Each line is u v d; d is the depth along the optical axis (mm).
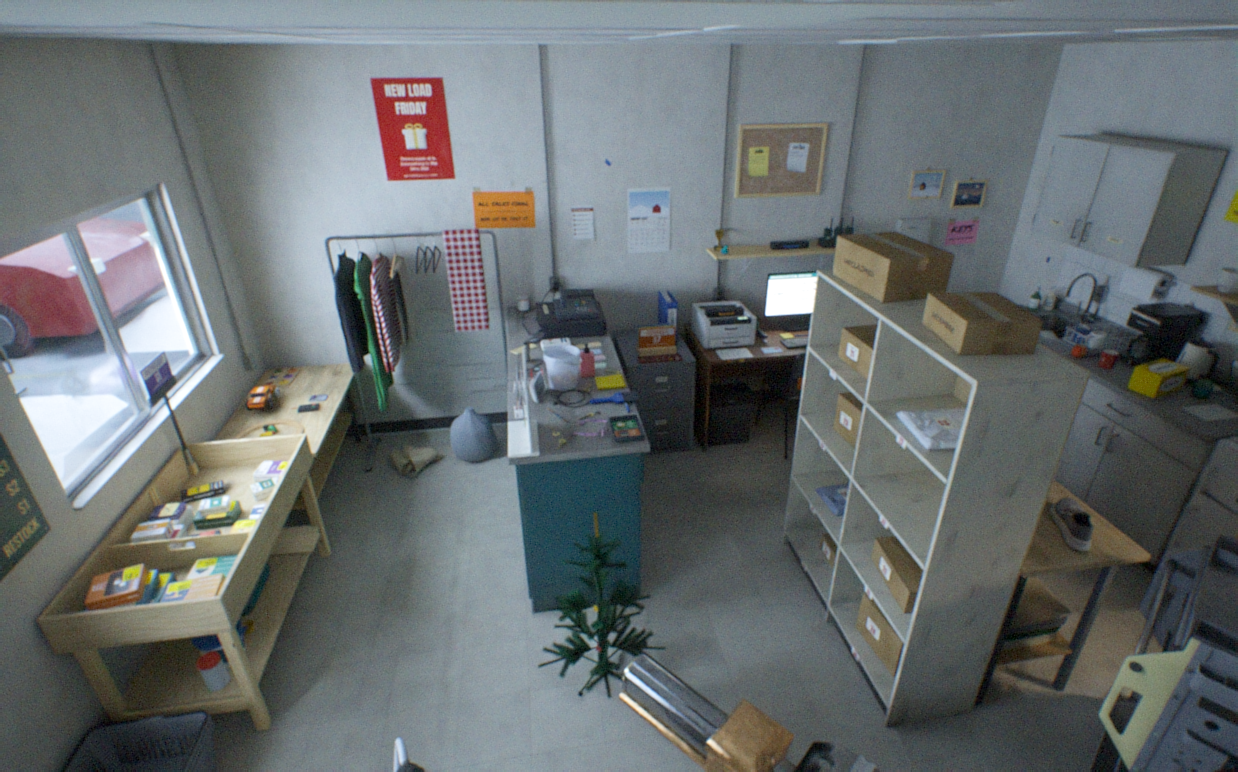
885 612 2703
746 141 4421
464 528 3963
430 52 3881
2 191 2352
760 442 4832
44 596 2391
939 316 2328
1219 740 1953
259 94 3829
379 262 4027
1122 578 3576
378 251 4346
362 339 4344
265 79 3801
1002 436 2148
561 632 3250
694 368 4432
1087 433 3870
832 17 895
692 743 2399
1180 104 3762
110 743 2511
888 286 2636
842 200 4717
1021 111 4669
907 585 2672
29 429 2385
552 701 2904
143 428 3117
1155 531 3490
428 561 3706
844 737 2749
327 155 4035
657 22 1030
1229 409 3380
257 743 2730
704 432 4643
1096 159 3940
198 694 2691
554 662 3090
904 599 2681
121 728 2497
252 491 3183
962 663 2675
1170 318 3656
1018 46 4457
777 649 3155
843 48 4269
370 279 4215
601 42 2915
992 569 2441
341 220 4219
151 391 3073
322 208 4167
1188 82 3707
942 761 2655
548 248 4532
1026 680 2997
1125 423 3615
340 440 4390
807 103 4388
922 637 2553
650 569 3645
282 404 4060
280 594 3188
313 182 4090
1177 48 3752
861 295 2749
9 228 2370
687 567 3659
